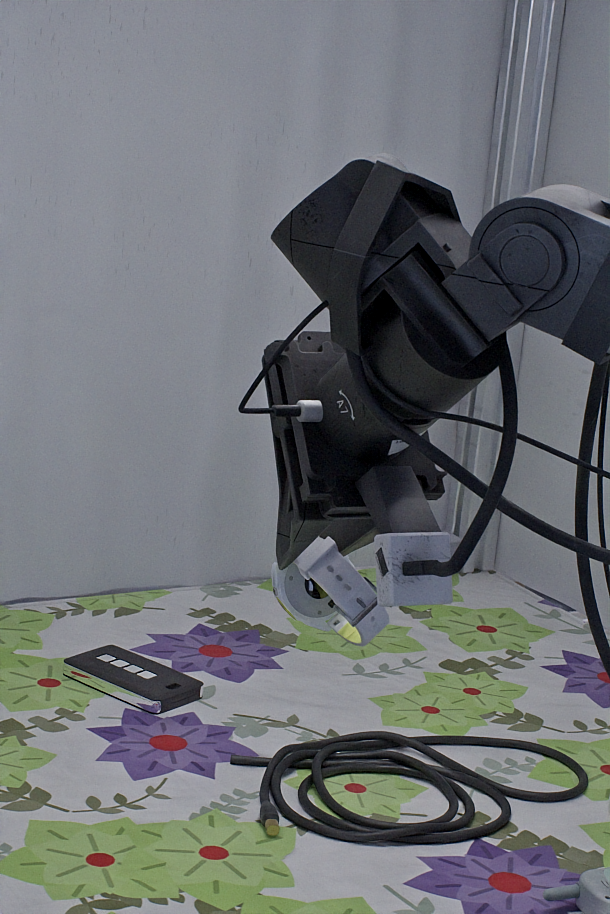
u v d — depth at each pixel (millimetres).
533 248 872
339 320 931
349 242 910
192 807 1392
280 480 1048
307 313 1833
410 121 1835
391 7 1785
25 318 1693
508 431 927
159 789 1415
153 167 1716
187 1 1687
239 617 1779
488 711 1617
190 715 1551
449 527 1977
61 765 1439
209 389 1800
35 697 1557
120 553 1813
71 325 1716
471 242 888
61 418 1738
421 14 1808
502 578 1960
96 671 1583
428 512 967
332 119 1789
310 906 1268
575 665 1740
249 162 1757
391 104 1815
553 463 1896
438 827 1372
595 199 914
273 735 1529
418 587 950
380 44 1791
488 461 1949
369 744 1513
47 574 1776
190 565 1843
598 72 1801
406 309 910
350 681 1653
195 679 1586
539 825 1416
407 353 912
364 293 928
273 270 1809
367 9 1776
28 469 1740
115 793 1402
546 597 2633
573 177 1840
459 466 957
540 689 1676
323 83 1771
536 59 1830
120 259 1722
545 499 1910
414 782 1468
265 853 1334
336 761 1476
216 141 1735
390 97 1812
